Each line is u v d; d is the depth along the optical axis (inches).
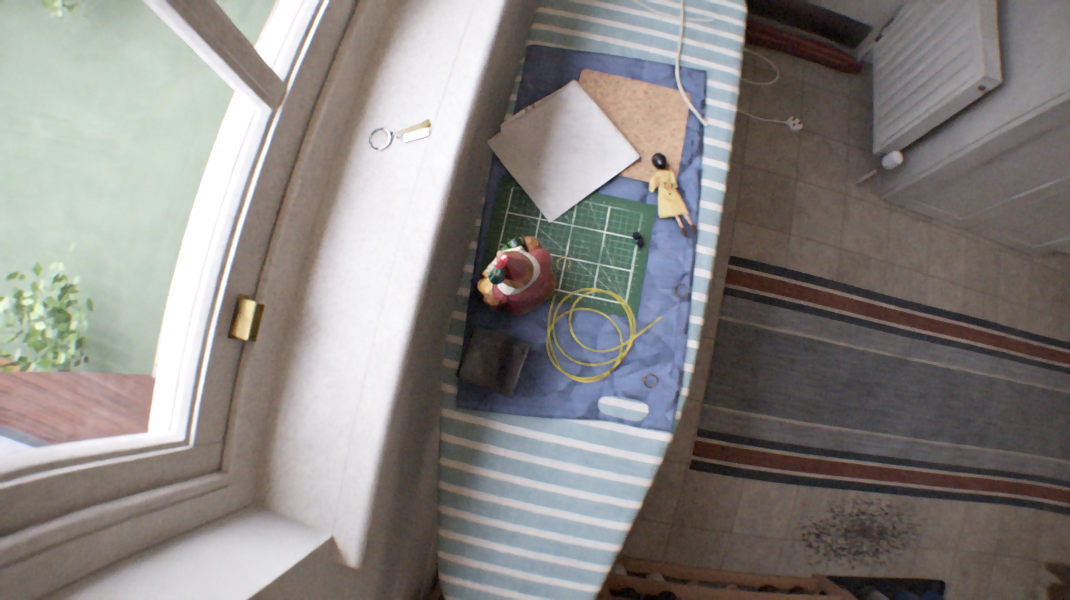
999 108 44.59
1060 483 63.32
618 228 32.75
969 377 66.04
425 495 46.78
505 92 41.73
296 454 23.11
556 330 31.95
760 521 63.64
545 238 32.65
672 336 31.87
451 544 30.17
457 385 31.60
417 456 39.60
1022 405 65.24
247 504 22.19
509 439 31.13
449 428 31.23
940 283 68.29
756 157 70.78
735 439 65.13
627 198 33.12
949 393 65.75
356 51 24.09
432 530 55.87
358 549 22.54
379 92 25.72
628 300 32.11
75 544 11.35
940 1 49.00
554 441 31.11
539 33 35.01
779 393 65.97
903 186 63.95
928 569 61.90
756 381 66.22
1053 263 68.86
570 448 31.04
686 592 53.74
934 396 65.72
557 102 33.54
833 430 65.18
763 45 72.40
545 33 35.01
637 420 31.27
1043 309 67.70
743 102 72.01
